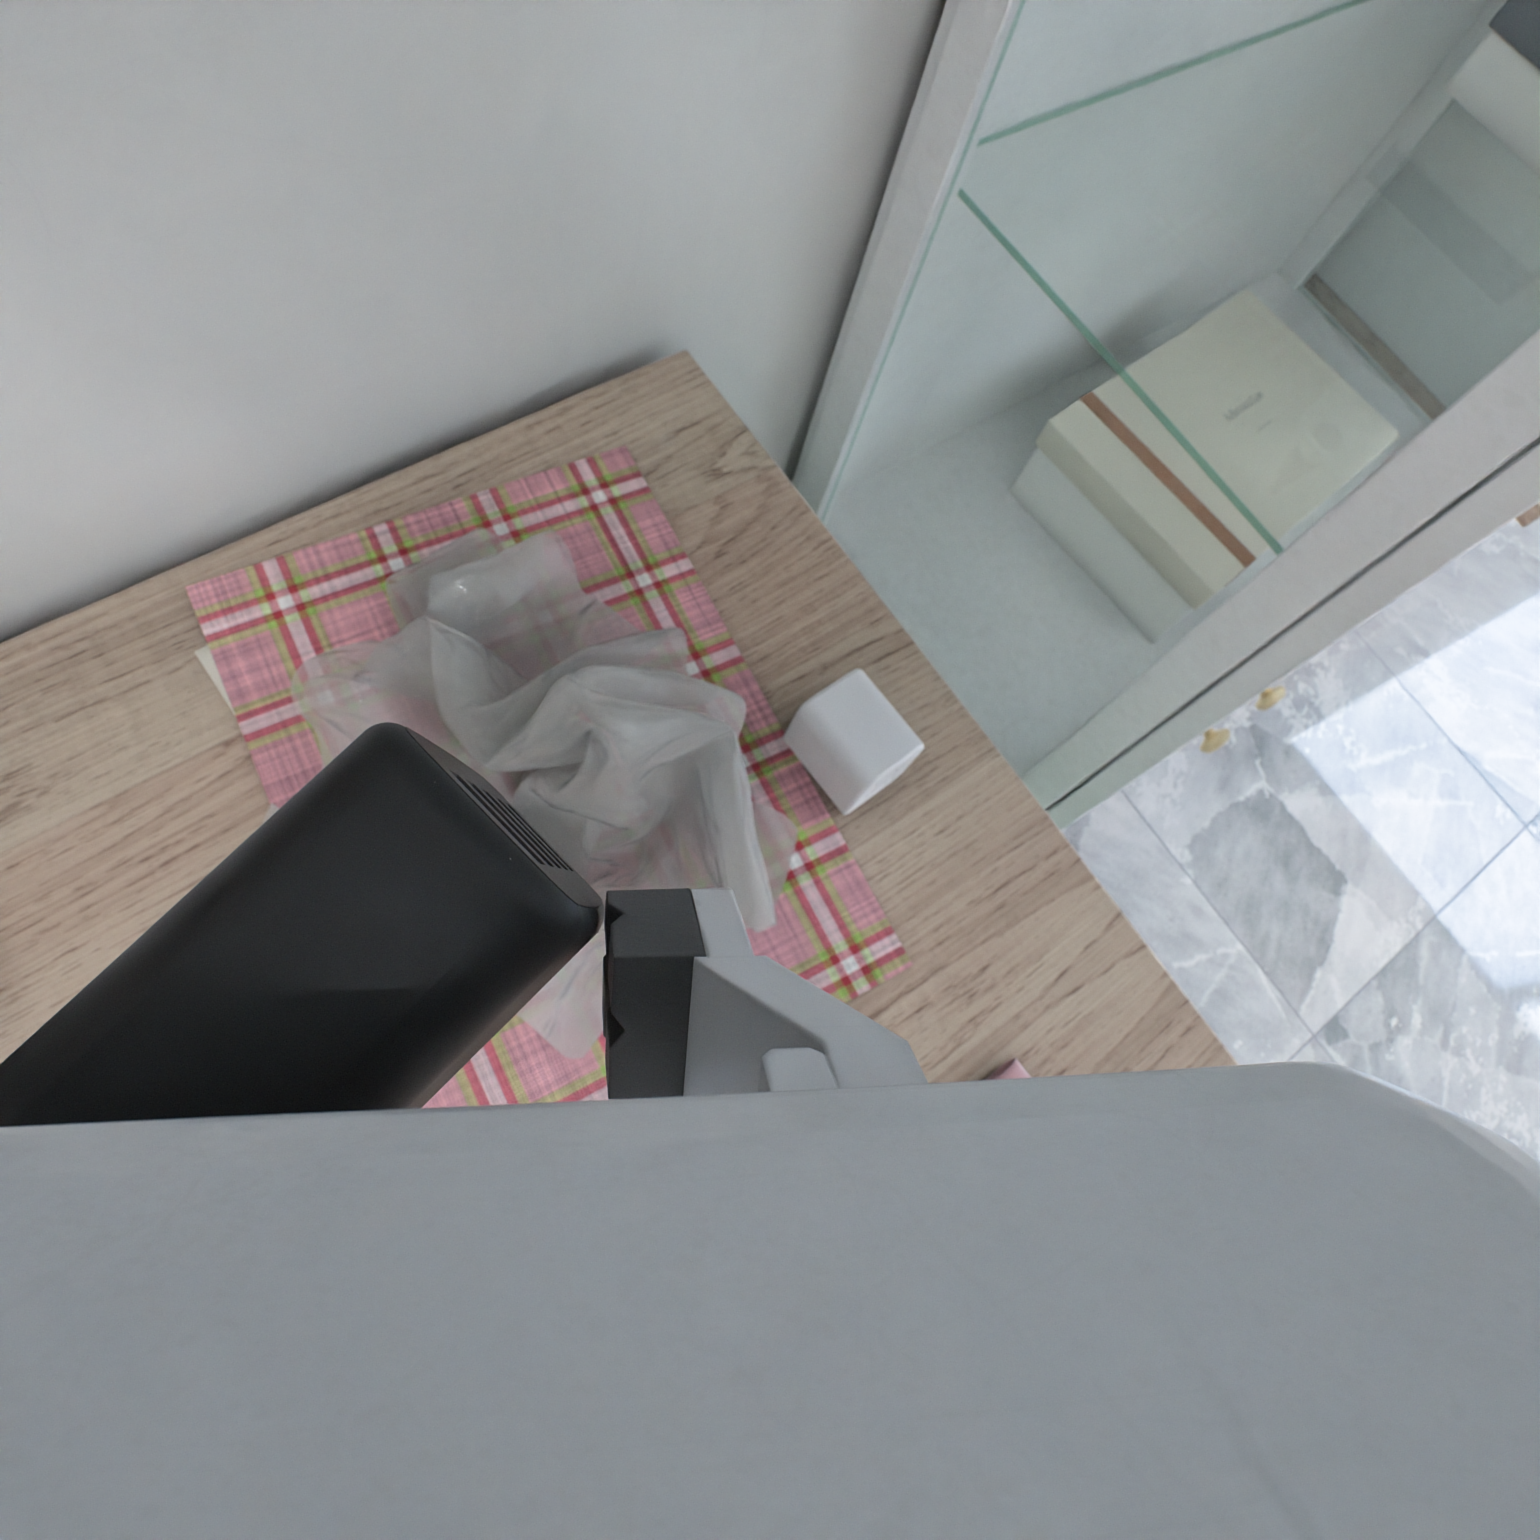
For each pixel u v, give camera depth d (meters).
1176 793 1.582
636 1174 0.062
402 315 0.468
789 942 0.479
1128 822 1.548
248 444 0.476
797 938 0.481
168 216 0.364
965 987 0.490
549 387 0.577
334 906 0.088
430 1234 0.056
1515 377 0.369
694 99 0.466
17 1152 0.059
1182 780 1.593
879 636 0.551
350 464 0.530
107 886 0.434
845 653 0.544
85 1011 0.086
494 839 0.091
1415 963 1.553
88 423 0.415
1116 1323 0.056
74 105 0.318
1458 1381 0.054
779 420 0.775
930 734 0.536
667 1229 0.058
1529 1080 1.518
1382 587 0.456
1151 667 0.603
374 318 0.460
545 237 0.482
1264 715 1.668
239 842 0.451
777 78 0.485
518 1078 0.436
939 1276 0.057
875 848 0.507
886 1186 0.063
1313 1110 0.074
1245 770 1.622
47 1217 0.055
